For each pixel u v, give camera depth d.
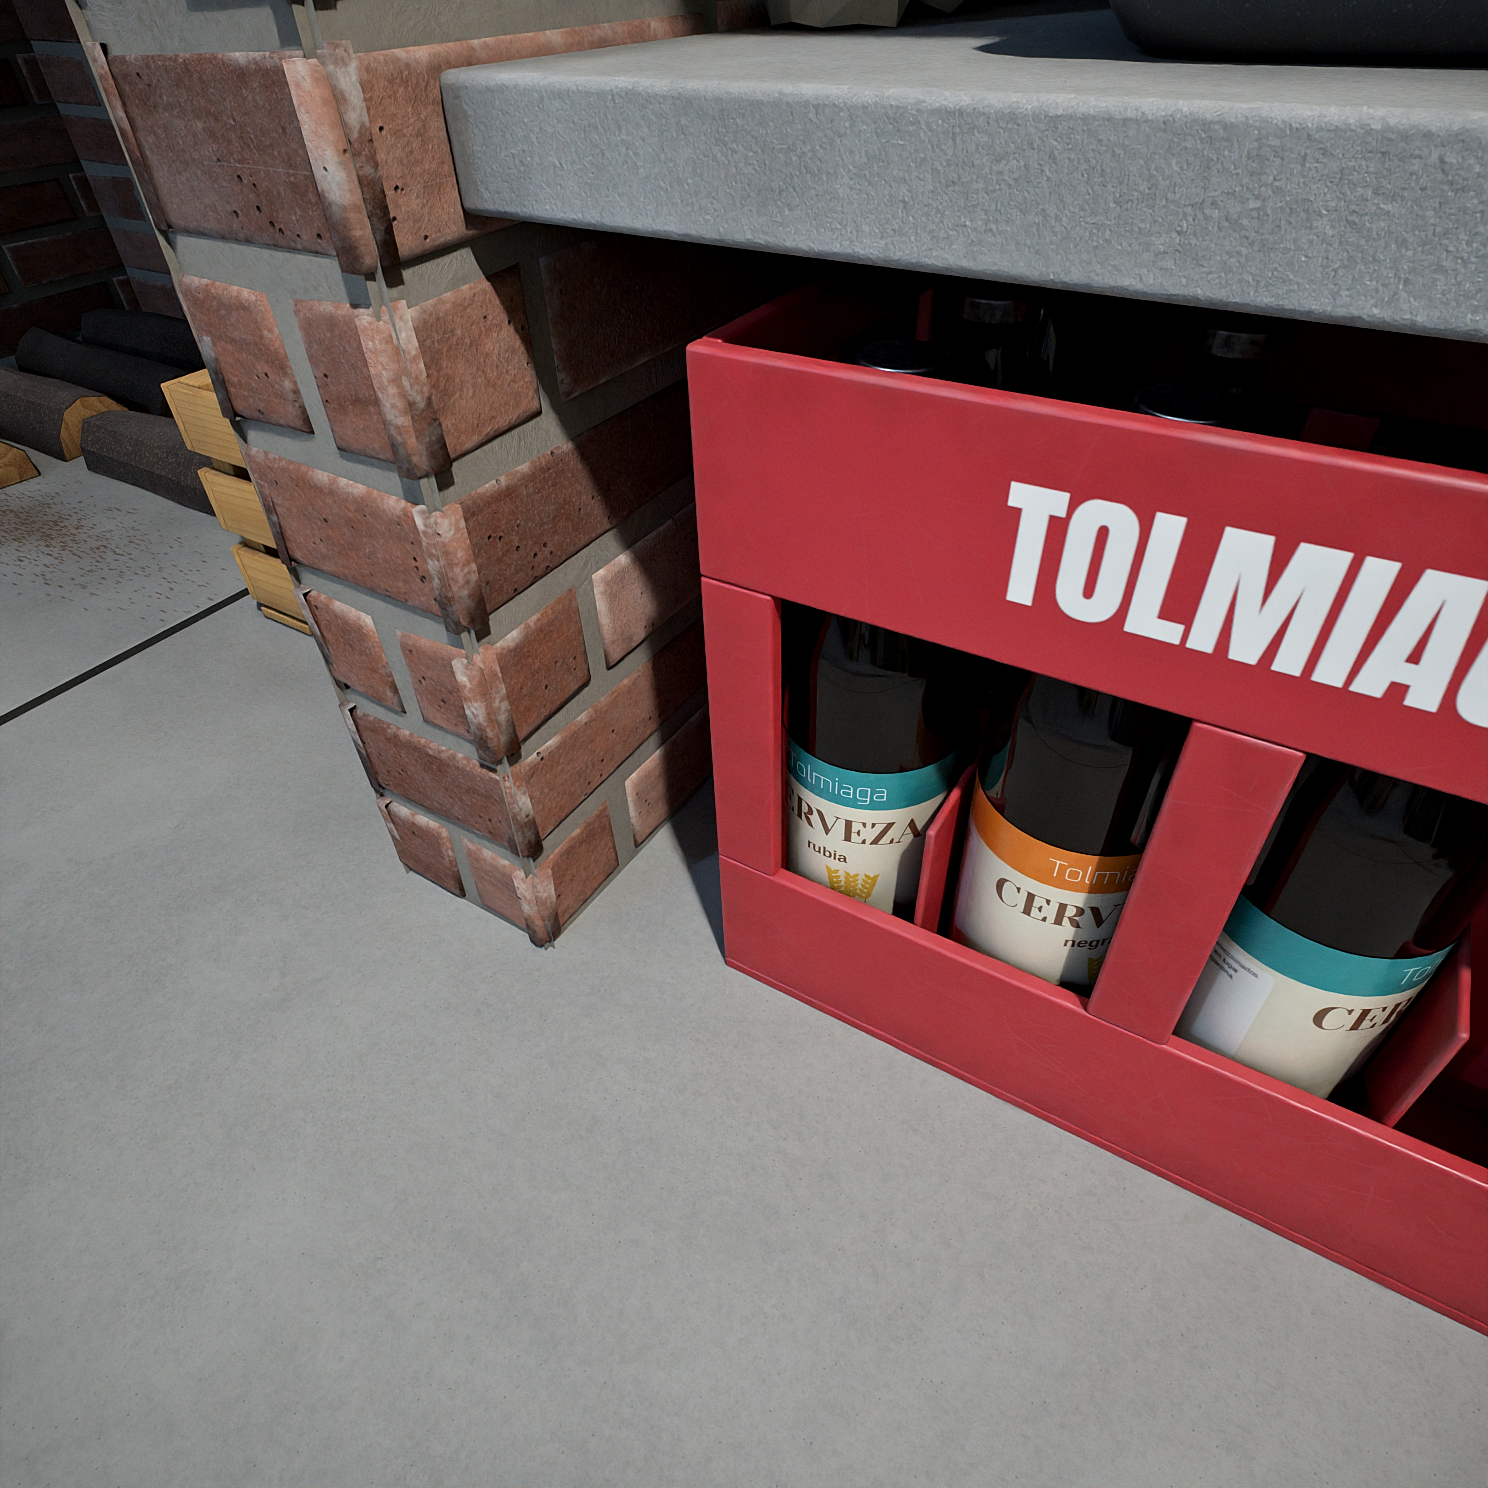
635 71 0.269
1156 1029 0.367
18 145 1.282
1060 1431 0.351
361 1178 0.430
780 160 0.247
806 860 0.444
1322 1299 0.382
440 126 0.299
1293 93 0.199
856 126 0.232
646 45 0.340
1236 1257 0.395
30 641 0.780
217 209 0.321
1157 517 0.253
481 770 0.446
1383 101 0.187
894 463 0.285
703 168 0.259
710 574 0.351
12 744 0.677
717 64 0.279
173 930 0.543
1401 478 0.219
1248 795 0.287
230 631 0.784
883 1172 0.426
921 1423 0.354
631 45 0.342
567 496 0.412
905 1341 0.374
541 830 0.478
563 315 0.372
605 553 0.451
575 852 0.514
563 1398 0.363
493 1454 0.350
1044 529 0.272
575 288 0.373
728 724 0.396
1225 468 0.237
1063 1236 0.403
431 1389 0.366
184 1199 0.425
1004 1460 0.344
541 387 0.379
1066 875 0.362
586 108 0.268
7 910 0.557
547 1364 0.371
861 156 0.235
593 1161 0.433
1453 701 0.241
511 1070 0.470
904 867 0.430
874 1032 0.474
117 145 1.277
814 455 0.298
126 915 0.552
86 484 1.013
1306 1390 0.359
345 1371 0.371
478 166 0.299
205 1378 0.371
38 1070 0.476
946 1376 0.365
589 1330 0.380
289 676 0.733
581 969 0.515
